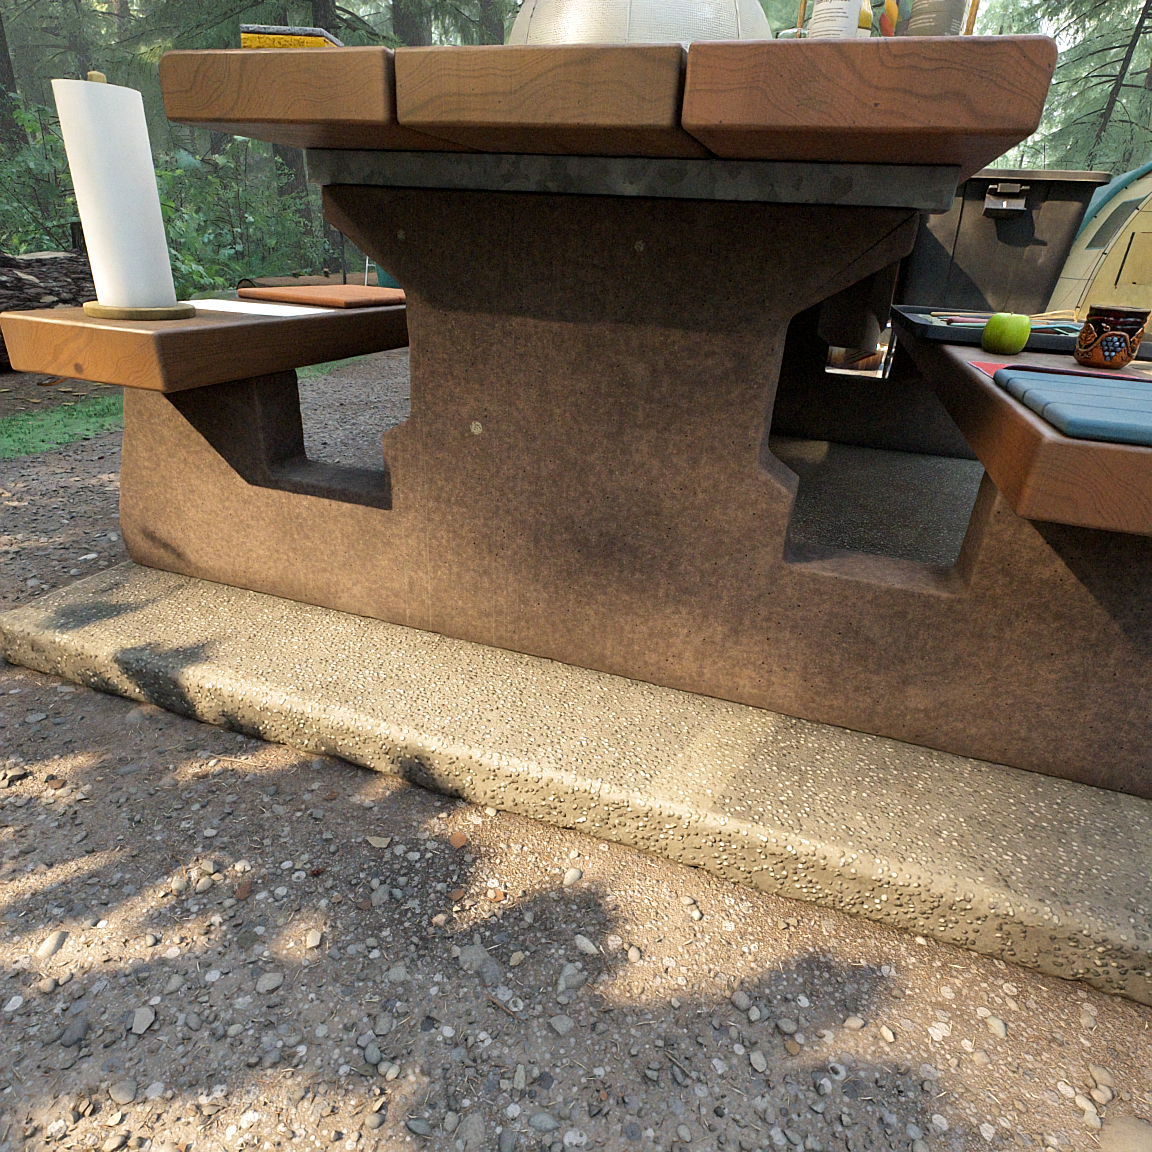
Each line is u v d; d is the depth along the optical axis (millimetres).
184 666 1134
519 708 1083
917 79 604
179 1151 620
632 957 816
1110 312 1160
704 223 876
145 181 1019
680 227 887
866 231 825
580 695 1124
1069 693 952
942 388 1292
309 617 1300
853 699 1057
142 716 1157
